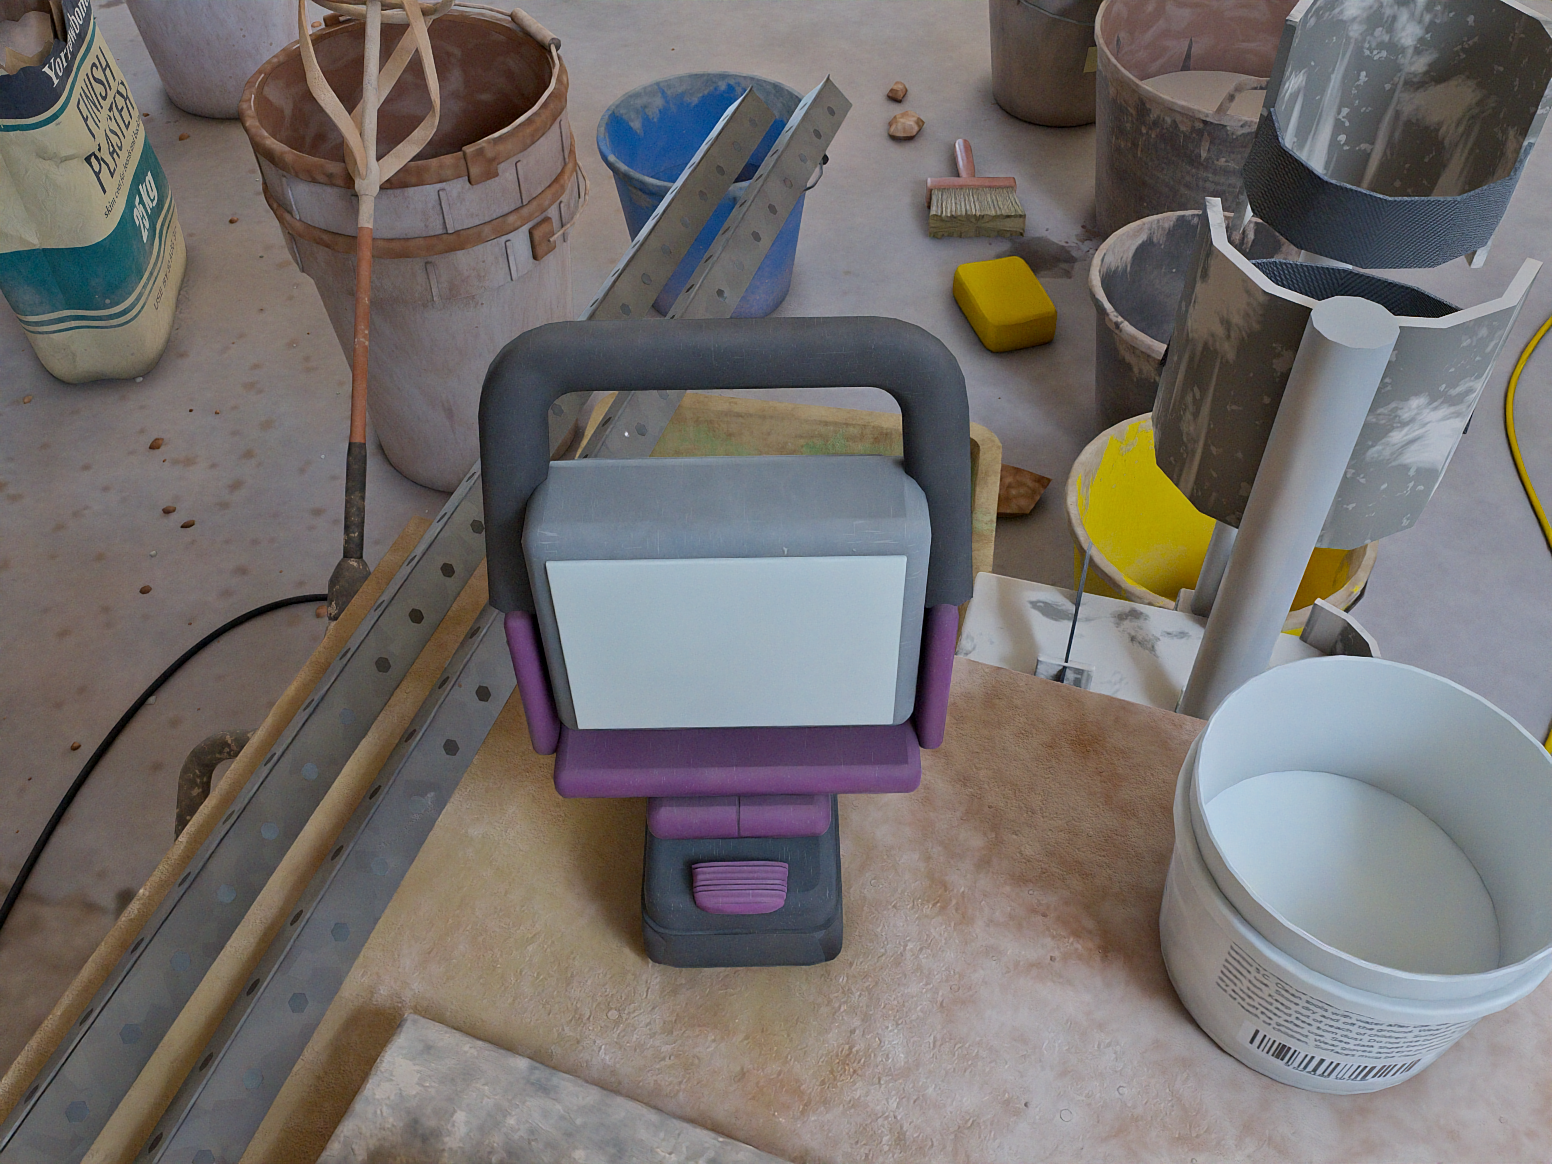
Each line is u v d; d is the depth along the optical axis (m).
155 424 1.979
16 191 1.819
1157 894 0.557
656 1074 0.510
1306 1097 0.502
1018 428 1.954
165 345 2.082
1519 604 1.730
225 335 2.111
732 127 0.915
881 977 0.534
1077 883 0.560
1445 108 0.742
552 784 0.594
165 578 1.783
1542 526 1.812
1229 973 0.476
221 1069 0.497
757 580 0.427
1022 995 0.529
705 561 0.421
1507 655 1.677
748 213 0.846
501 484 0.430
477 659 0.620
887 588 0.430
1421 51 0.730
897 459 0.438
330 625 1.412
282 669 1.683
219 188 2.375
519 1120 0.472
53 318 1.942
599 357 0.406
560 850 0.573
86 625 1.732
